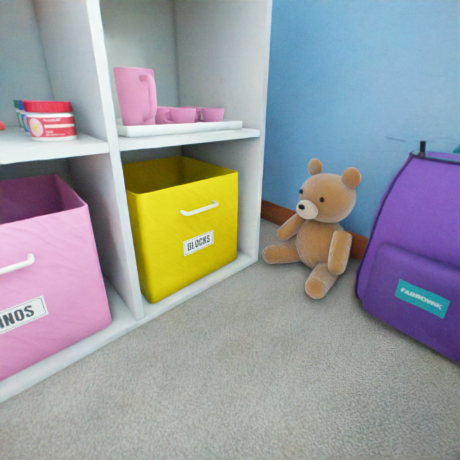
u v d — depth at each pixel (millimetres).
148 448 359
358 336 542
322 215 646
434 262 472
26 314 419
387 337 542
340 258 625
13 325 410
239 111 682
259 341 526
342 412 407
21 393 420
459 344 451
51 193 629
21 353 430
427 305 470
